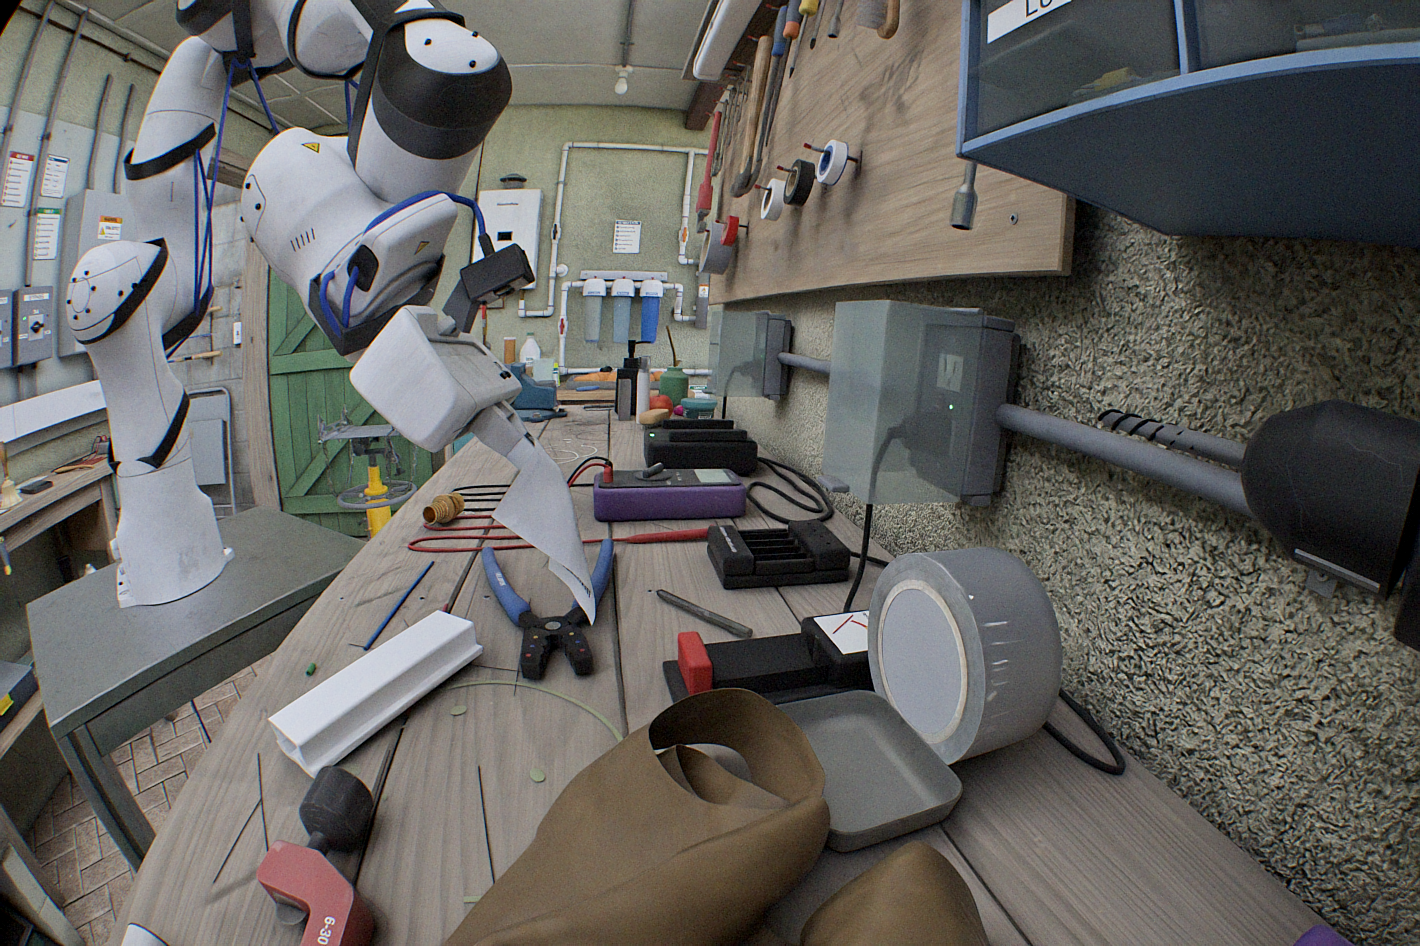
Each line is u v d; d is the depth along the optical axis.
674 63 2.014
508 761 0.257
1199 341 0.268
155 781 0.711
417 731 0.259
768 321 0.893
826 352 0.792
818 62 0.674
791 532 0.566
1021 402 0.421
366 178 0.270
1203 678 0.268
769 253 0.907
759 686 0.334
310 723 0.206
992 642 0.249
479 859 0.192
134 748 0.748
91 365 0.745
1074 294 0.356
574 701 0.315
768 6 0.699
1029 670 0.254
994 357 0.394
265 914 0.117
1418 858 0.125
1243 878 0.195
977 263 0.394
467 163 0.310
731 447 0.822
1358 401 0.182
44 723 0.434
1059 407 0.381
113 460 0.284
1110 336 0.330
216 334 1.940
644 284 2.764
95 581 0.302
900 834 0.237
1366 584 0.085
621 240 2.745
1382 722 0.162
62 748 0.129
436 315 0.282
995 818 0.256
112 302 0.208
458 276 2.491
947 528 0.527
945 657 0.272
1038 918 0.194
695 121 2.531
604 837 0.210
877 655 0.335
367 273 0.241
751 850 0.150
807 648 0.381
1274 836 0.206
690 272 2.937
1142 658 0.312
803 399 0.889
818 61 0.673
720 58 1.011
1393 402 0.163
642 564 0.520
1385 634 0.167
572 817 0.222
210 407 2.014
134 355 0.261
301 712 0.211
